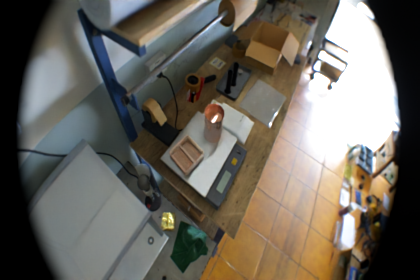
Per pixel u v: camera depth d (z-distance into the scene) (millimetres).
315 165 1924
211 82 1142
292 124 2201
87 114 655
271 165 1896
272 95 1115
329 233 1558
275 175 1840
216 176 747
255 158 881
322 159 1968
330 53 2245
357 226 1587
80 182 549
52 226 469
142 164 711
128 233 488
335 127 2227
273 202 1695
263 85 1158
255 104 1067
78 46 520
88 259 442
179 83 1158
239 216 738
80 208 508
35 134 489
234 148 844
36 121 479
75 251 447
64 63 500
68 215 493
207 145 817
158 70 671
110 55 643
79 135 656
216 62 1246
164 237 799
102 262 443
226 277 1365
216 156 791
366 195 1758
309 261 1436
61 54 480
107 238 475
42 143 524
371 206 1692
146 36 438
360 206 1694
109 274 424
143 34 437
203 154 759
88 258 443
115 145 866
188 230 824
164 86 1030
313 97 2485
